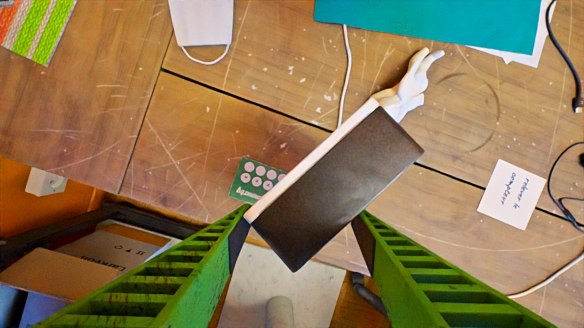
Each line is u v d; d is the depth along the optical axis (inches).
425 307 2.71
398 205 13.33
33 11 11.63
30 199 27.68
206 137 12.53
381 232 4.79
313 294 42.57
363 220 5.42
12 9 11.57
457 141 13.33
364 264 13.39
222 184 12.70
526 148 13.59
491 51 13.17
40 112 11.97
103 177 12.31
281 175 12.82
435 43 12.98
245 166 12.70
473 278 3.25
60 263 22.99
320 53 12.64
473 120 13.32
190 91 12.37
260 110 12.62
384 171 5.39
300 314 42.61
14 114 11.91
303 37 12.55
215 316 42.21
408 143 5.43
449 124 13.25
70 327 2.45
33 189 26.73
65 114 12.05
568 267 13.95
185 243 4.23
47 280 21.39
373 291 43.71
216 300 4.01
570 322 14.33
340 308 43.50
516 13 13.07
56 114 12.02
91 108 12.11
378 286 4.31
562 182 13.82
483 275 13.84
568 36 13.40
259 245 42.05
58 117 12.04
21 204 26.82
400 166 5.39
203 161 12.58
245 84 12.49
